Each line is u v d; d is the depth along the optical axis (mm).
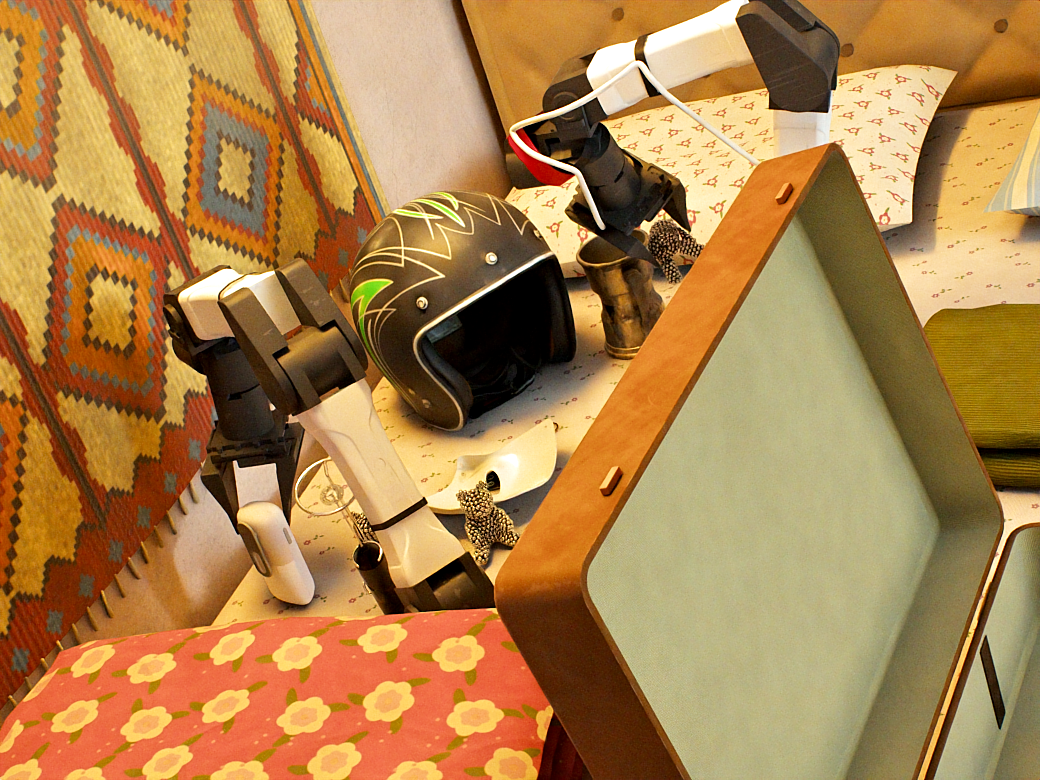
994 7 2728
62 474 2122
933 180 2631
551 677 1269
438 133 2958
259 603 2249
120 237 2241
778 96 2086
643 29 2919
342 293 2677
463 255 2310
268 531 2153
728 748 1450
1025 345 2103
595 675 1252
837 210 1667
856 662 1640
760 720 1495
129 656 1854
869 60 2833
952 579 1739
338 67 2709
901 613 1723
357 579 2231
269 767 1656
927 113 2663
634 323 2444
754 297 1605
